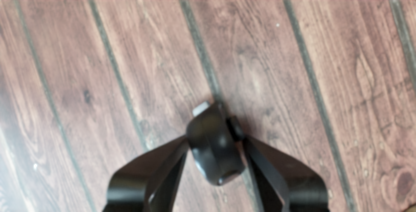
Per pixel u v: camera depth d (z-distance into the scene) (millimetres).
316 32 159
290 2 159
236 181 178
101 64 183
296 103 166
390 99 157
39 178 203
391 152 161
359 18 154
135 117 183
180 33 172
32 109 196
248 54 167
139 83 180
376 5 152
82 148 193
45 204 205
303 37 161
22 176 205
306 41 161
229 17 166
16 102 198
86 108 188
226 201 181
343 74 160
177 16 171
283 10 160
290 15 160
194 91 175
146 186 67
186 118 178
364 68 157
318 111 165
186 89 176
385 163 162
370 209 167
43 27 186
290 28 161
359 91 159
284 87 166
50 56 188
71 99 189
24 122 199
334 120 164
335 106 163
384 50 154
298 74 164
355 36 156
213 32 168
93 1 178
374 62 156
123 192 66
